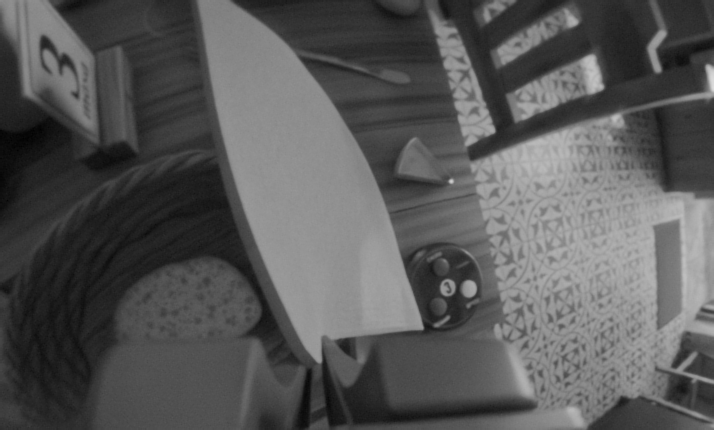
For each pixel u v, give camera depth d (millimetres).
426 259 273
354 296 177
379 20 195
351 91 213
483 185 1109
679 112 1359
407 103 240
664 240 1859
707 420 1788
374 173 249
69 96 70
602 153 1375
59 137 101
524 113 1094
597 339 1725
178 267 176
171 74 133
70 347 142
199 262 183
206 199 170
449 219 298
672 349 2337
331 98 207
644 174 1597
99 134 108
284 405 55
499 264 1249
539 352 1504
